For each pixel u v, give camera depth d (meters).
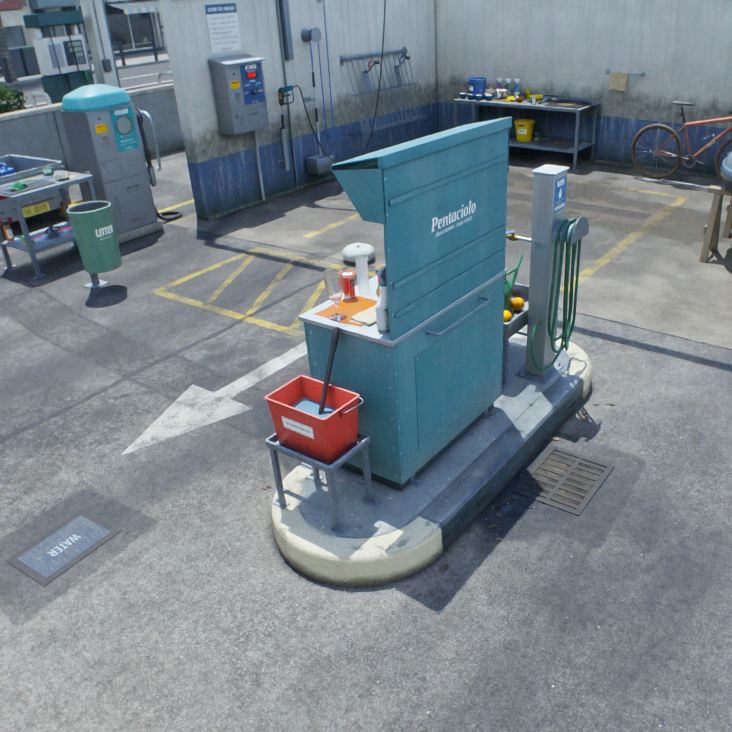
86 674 2.550
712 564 2.968
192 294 5.740
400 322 2.777
